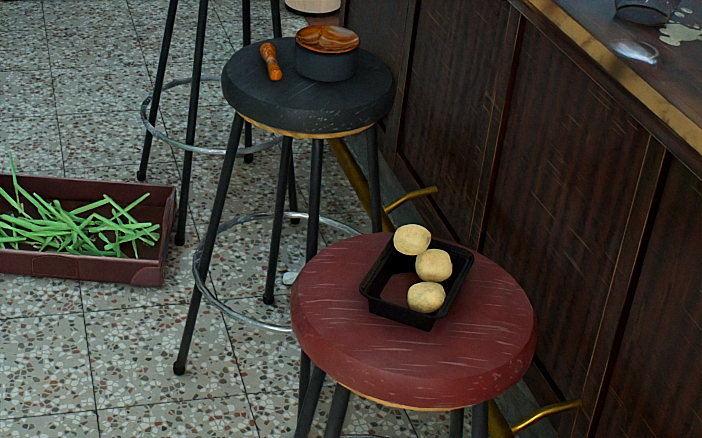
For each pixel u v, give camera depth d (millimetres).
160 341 2551
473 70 2449
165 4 4294
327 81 2065
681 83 1439
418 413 2370
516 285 1543
